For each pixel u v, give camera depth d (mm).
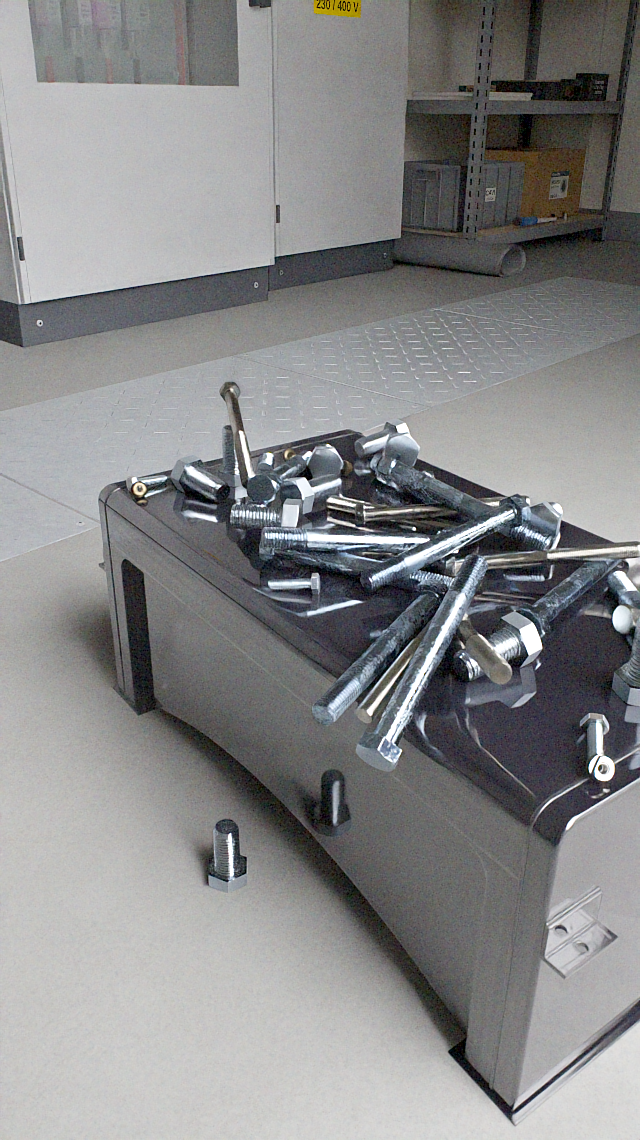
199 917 656
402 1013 589
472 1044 543
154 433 1599
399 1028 579
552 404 1772
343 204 2865
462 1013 563
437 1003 595
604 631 593
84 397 1788
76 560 1161
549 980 489
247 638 644
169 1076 550
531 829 447
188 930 646
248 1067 555
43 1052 563
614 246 3713
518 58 3770
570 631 592
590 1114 531
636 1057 562
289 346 2167
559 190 3669
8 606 1055
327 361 2046
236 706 714
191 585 697
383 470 716
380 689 518
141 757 815
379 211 2997
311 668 581
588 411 1734
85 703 887
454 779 488
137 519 759
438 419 1684
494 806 466
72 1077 549
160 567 737
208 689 750
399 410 1726
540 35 3761
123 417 1678
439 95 3140
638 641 513
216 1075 550
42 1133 519
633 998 576
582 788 457
